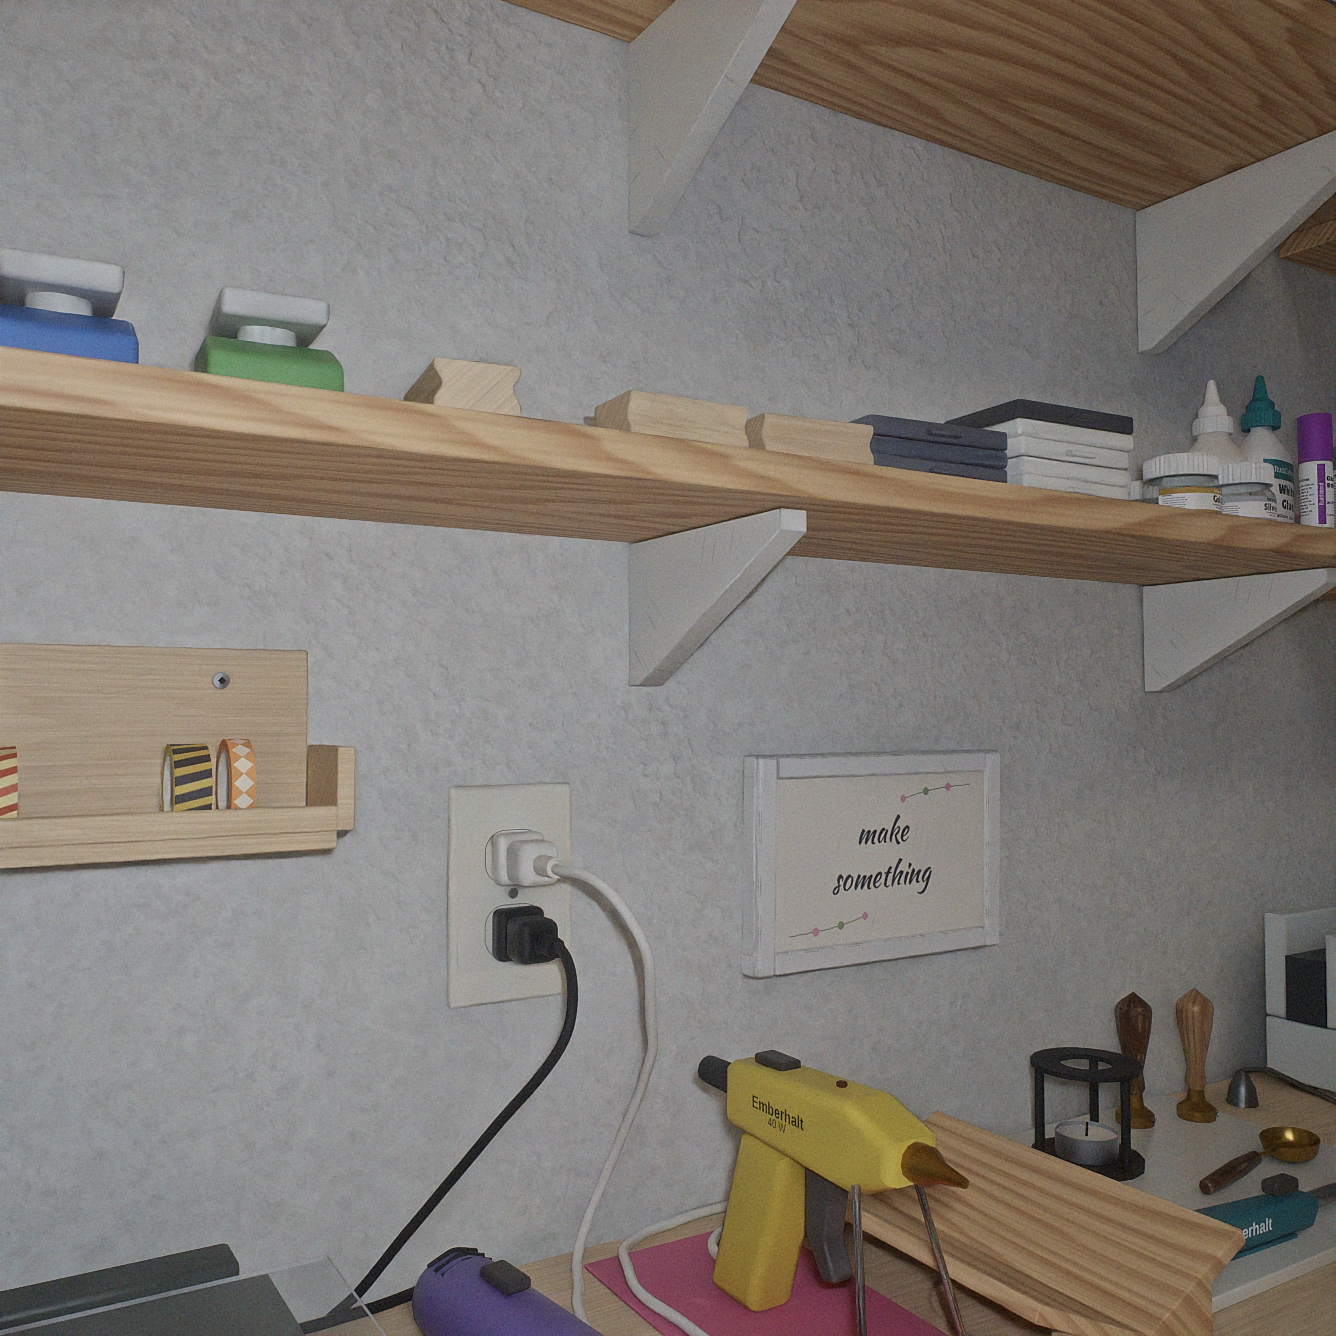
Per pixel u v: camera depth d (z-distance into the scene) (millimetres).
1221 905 963
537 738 656
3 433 415
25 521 530
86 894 538
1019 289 865
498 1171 635
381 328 618
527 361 660
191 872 561
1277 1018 921
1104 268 915
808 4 660
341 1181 592
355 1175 596
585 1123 663
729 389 730
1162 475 749
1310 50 706
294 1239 579
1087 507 640
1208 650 873
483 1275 497
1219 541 699
